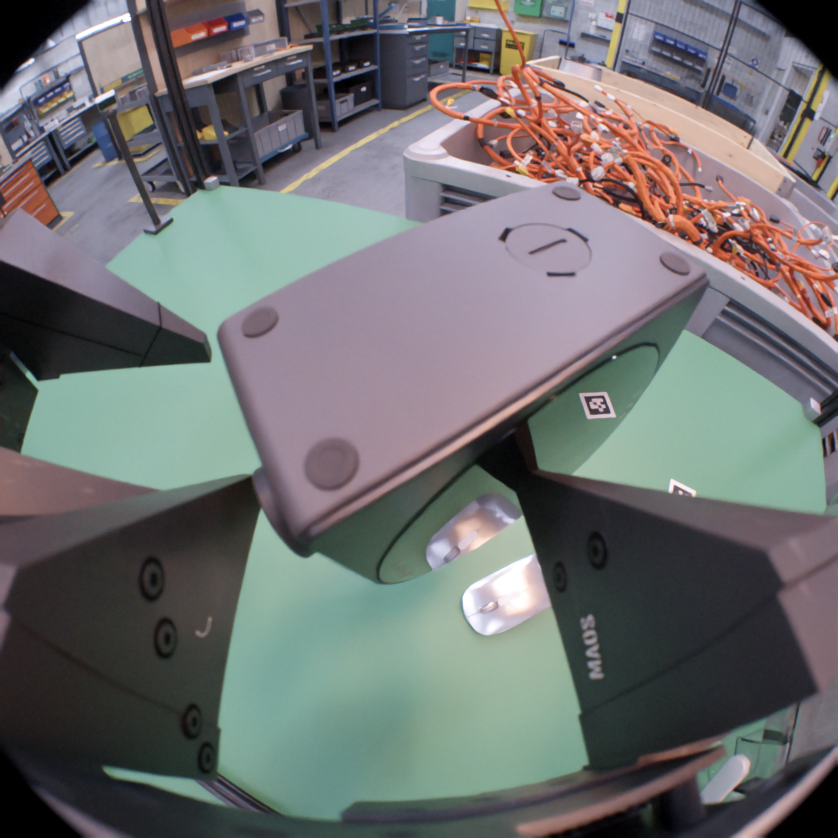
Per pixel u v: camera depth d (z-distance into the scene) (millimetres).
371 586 354
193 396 455
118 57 2018
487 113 799
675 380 486
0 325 74
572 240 92
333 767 260
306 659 315
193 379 468
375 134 2613
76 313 86
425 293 84
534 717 289
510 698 300
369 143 2500
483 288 83
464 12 3756
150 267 600
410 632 333
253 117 2241
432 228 98
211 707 60
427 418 68
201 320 522
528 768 261
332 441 66
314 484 62
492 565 366
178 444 421
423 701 299
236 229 645
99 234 2059
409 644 327
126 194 2387
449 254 91
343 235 620
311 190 2092
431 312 81
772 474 413
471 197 646
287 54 1587
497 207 102
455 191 656
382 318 81
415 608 345
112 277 92
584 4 2953
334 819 228
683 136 935
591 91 980
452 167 588
